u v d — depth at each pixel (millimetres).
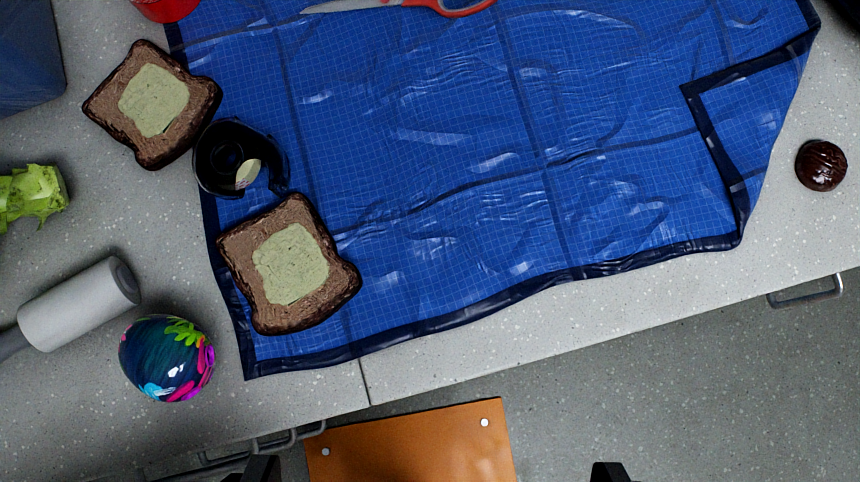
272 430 584
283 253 581
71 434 584
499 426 1455
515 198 606
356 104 618
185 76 606
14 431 585
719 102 613
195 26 628
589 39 624
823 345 1484
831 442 1457
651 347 1487
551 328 592
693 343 1487
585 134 612
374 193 607
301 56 624
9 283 601
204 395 588
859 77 620
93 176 613
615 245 599
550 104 616
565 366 1483
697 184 606
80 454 582
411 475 1444
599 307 594
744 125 610
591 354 1486
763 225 602
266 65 623
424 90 619
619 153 610
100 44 630
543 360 1485
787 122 614
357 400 586
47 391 589
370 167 610
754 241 600
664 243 599
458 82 619
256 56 625
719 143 606
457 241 601
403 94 618
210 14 631
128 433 584
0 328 596
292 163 611
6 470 580
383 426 1457
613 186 606
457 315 590
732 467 1453
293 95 619
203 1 632
